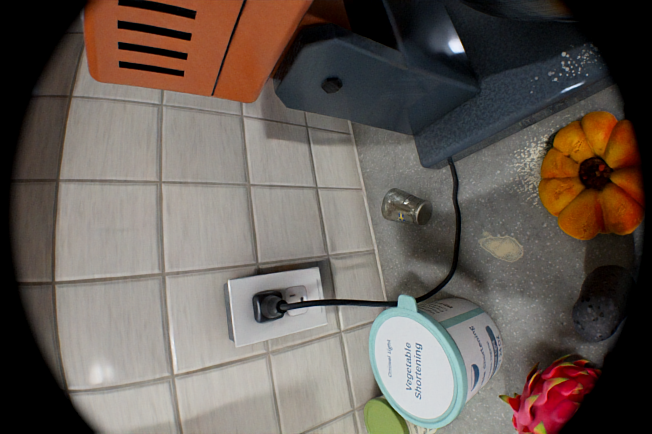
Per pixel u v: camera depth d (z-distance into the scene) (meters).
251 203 0.379
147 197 0.312
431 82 0.243
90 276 0.260
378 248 0.469
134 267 0.285
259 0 0.135
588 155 0.202
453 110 0.298
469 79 0.262
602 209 0.200
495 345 0.281
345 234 0.448
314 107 0.254
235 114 0.404
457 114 0.294
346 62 0.205
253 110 0.422
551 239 0.256
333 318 0.395
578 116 0.230
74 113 0.288
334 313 0.398
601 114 0.192
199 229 0.334
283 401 0.326
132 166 0.311
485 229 0.316
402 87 0.244
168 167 0.334
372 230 0.477
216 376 0.297
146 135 0.329
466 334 0.266
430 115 0.301
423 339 0.267
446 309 0.296
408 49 0.228
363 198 0.492
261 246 0.369
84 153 0.286
